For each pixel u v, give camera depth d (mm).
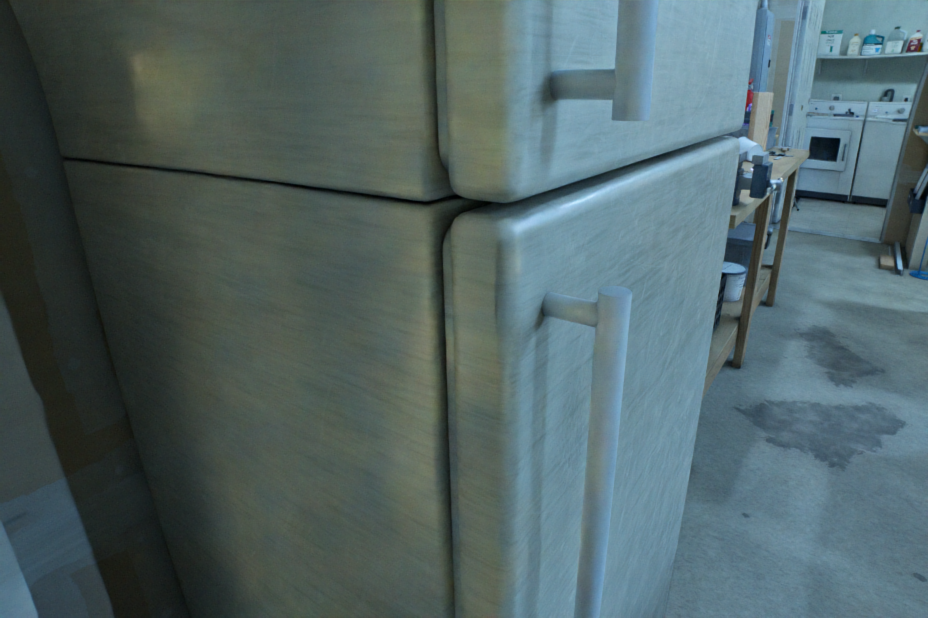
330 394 514
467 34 320
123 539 931
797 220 5320
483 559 460
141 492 945
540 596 522
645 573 937
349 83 383
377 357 458
